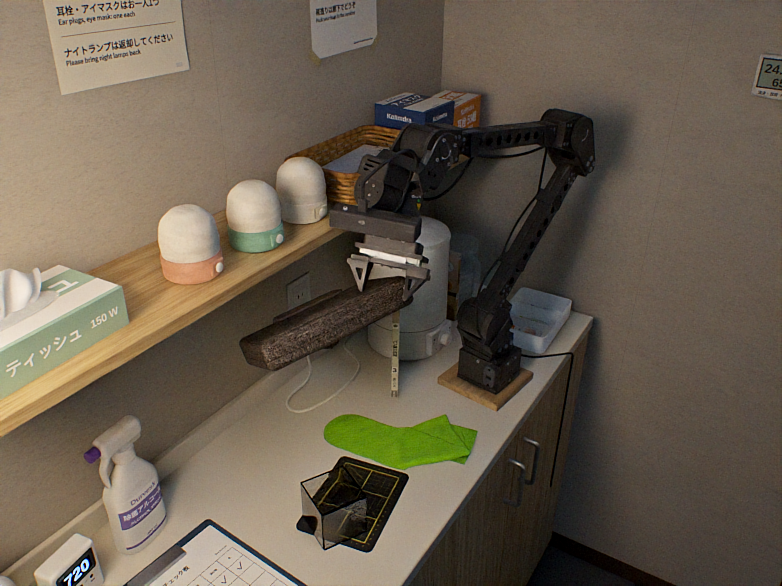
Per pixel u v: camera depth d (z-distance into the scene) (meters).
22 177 0.837
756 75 1.304
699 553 1.844
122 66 0.912
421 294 1.426
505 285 1.329
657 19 1.372
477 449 1.261
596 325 1.729
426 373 1.464
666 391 1.700
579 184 1.601
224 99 1.089
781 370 1.526
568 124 1.250
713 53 1.343
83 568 0.948
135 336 0.810
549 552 2.101
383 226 0.924
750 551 1.757
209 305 0.893
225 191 1.147
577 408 1.863
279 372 1.396
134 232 1.007
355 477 1.191
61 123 0.862
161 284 0.921
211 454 1.239
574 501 2.003
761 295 1.484
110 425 1.067
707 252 1.508
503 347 1.357
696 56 1.362
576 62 1.491
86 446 1.037
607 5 1.410
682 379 1.664
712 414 1.659
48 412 0.962
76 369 0.751
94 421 1.038
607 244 1.625
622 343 1.710
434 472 1.209
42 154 0.852
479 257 1.832
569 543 2.077
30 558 0.983
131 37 0.912
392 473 1.201
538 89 1.560
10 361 0.701
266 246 1.005
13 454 0.931
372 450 1.252
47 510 1.005
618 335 1.707
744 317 1.523
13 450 0.929
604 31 1.434
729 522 1.756
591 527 2.009
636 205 1.550
